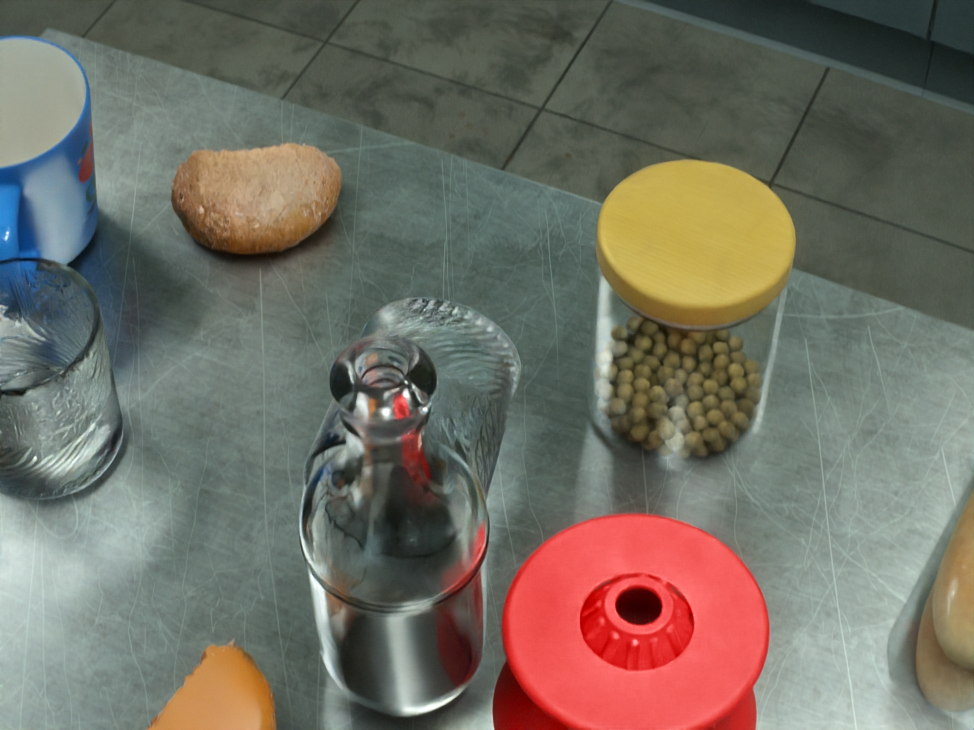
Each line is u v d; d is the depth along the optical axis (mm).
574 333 994
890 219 2252
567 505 928
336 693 865
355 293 1012
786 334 992
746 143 2331
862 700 858
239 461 946
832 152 2321
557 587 804
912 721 851
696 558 812
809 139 2335
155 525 923
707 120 2356
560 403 966
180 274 1022
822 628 883
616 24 2467
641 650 778
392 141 1081
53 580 903
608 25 2466
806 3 2358
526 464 943
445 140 2337
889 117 2360
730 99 2379
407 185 1060
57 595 898
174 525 922
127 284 1018
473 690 866
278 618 890
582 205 1049
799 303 1005
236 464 945
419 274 1020
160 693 865
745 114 2363
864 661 871
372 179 1063
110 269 1025
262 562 909
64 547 915
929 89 2371
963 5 2165
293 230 1019
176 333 997
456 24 2469
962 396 966
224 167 1019
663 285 844
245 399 969
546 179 2295
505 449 949
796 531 917
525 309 1004
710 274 847
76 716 857
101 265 1027
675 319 847
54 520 924
